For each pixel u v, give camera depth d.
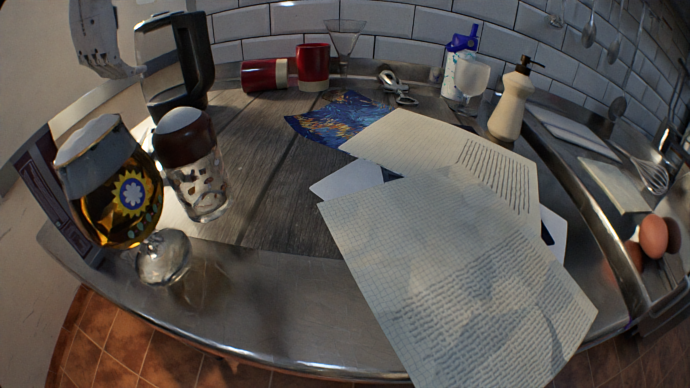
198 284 0.176
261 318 0.164
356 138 0.364
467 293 0.185
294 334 0.157
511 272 0.199
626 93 0.479
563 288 0.180
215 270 0.189
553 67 0.526
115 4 0.642
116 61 0.139
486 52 0.552
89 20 0.082
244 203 0.253
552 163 0.383
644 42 0.300
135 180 0.119
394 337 0.159
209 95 0.539
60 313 0.518
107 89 0.857
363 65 0.613
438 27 0.527
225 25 0.535
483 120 0.477
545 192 0.300
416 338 0.158
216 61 0.615
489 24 0.493
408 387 0.757
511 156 0.368
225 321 0.157
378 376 0.139
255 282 0.186
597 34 0.389
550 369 0.126
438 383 0.134
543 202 0.282
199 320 0.153
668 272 0.136
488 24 0.494
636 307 0.143
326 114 0.429
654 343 0.535
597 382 0.564
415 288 0.190
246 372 0.754
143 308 0.147
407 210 0.254
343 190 0.276
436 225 0.240
